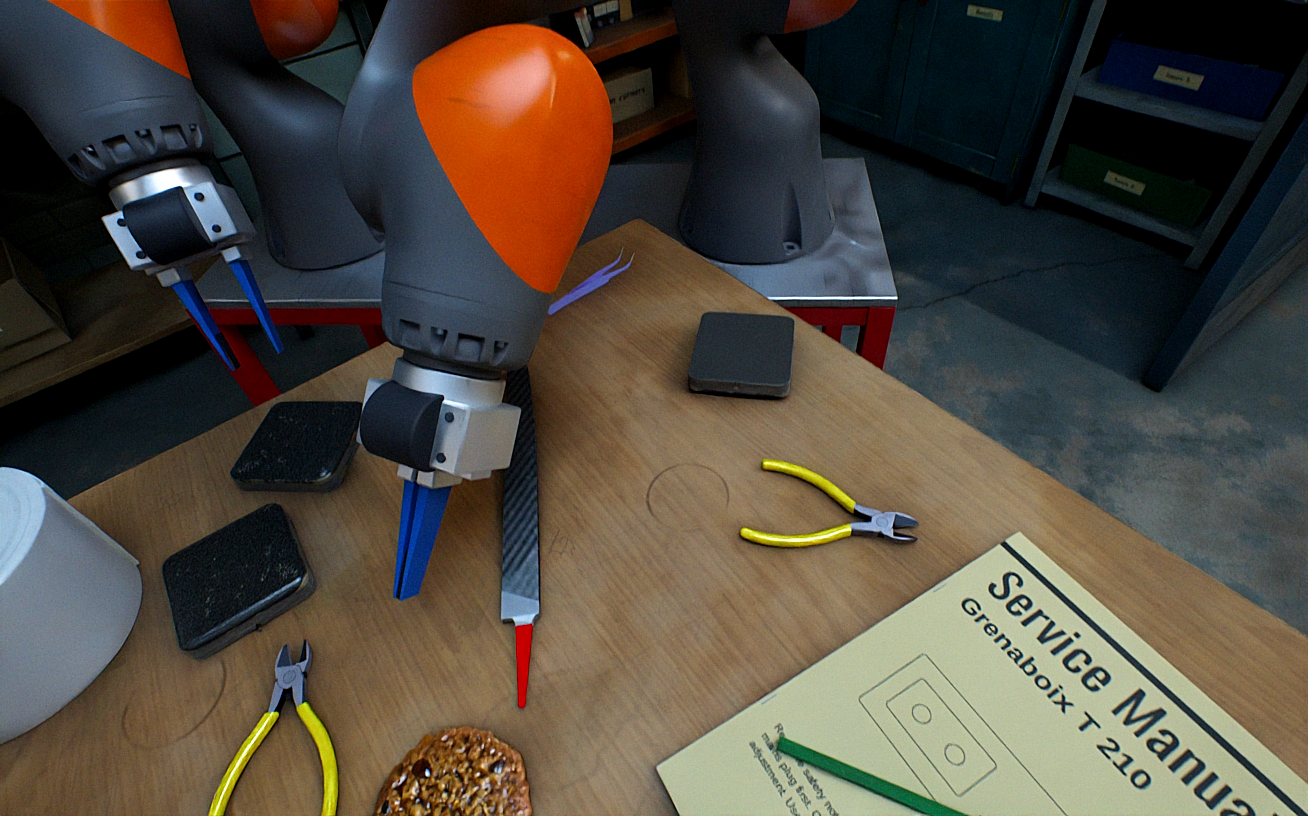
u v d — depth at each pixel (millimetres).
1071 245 2023
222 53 881
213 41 862
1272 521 1335
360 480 567
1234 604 431
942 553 474
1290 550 1290
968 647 420
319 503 553
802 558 481
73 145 467
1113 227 2068
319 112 980
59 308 1898
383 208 399
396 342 399
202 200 506
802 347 635
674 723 409
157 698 448
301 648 464
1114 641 415
